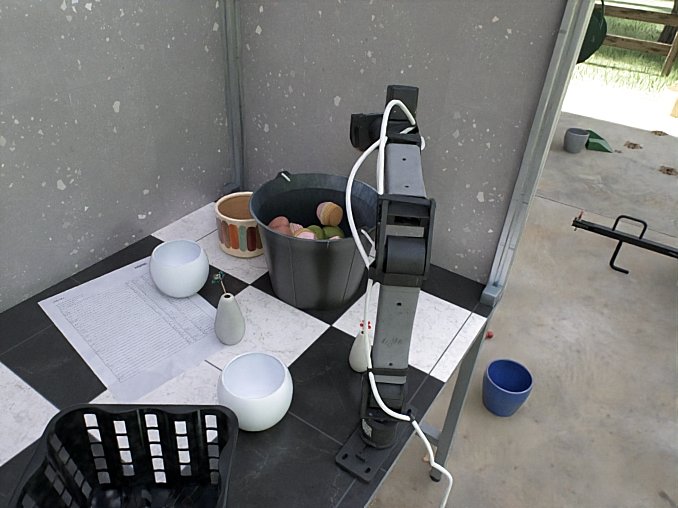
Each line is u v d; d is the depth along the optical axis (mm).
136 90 1263
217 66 1455
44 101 1085
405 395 879
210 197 1629
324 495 857
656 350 2413
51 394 996
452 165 1254
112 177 1296
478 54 1099
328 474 889
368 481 873
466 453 1904
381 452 918
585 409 2103
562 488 1808
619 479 1849
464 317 1249
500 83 1101
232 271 1350
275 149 1563
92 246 1320
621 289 2795
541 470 1862
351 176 833
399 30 1173
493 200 1236
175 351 1105
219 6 1381
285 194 1307
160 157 1402
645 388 2214
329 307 1236
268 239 1137
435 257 1411
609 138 4690
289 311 1232
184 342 1129
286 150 1539
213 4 1365
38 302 1210
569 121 5015
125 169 1320
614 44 6966
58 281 1273
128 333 1142
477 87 1133
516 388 2101
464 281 1369
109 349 1100
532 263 2955
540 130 1070
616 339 2462
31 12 1002
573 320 2560
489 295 1273
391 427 898
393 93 940
